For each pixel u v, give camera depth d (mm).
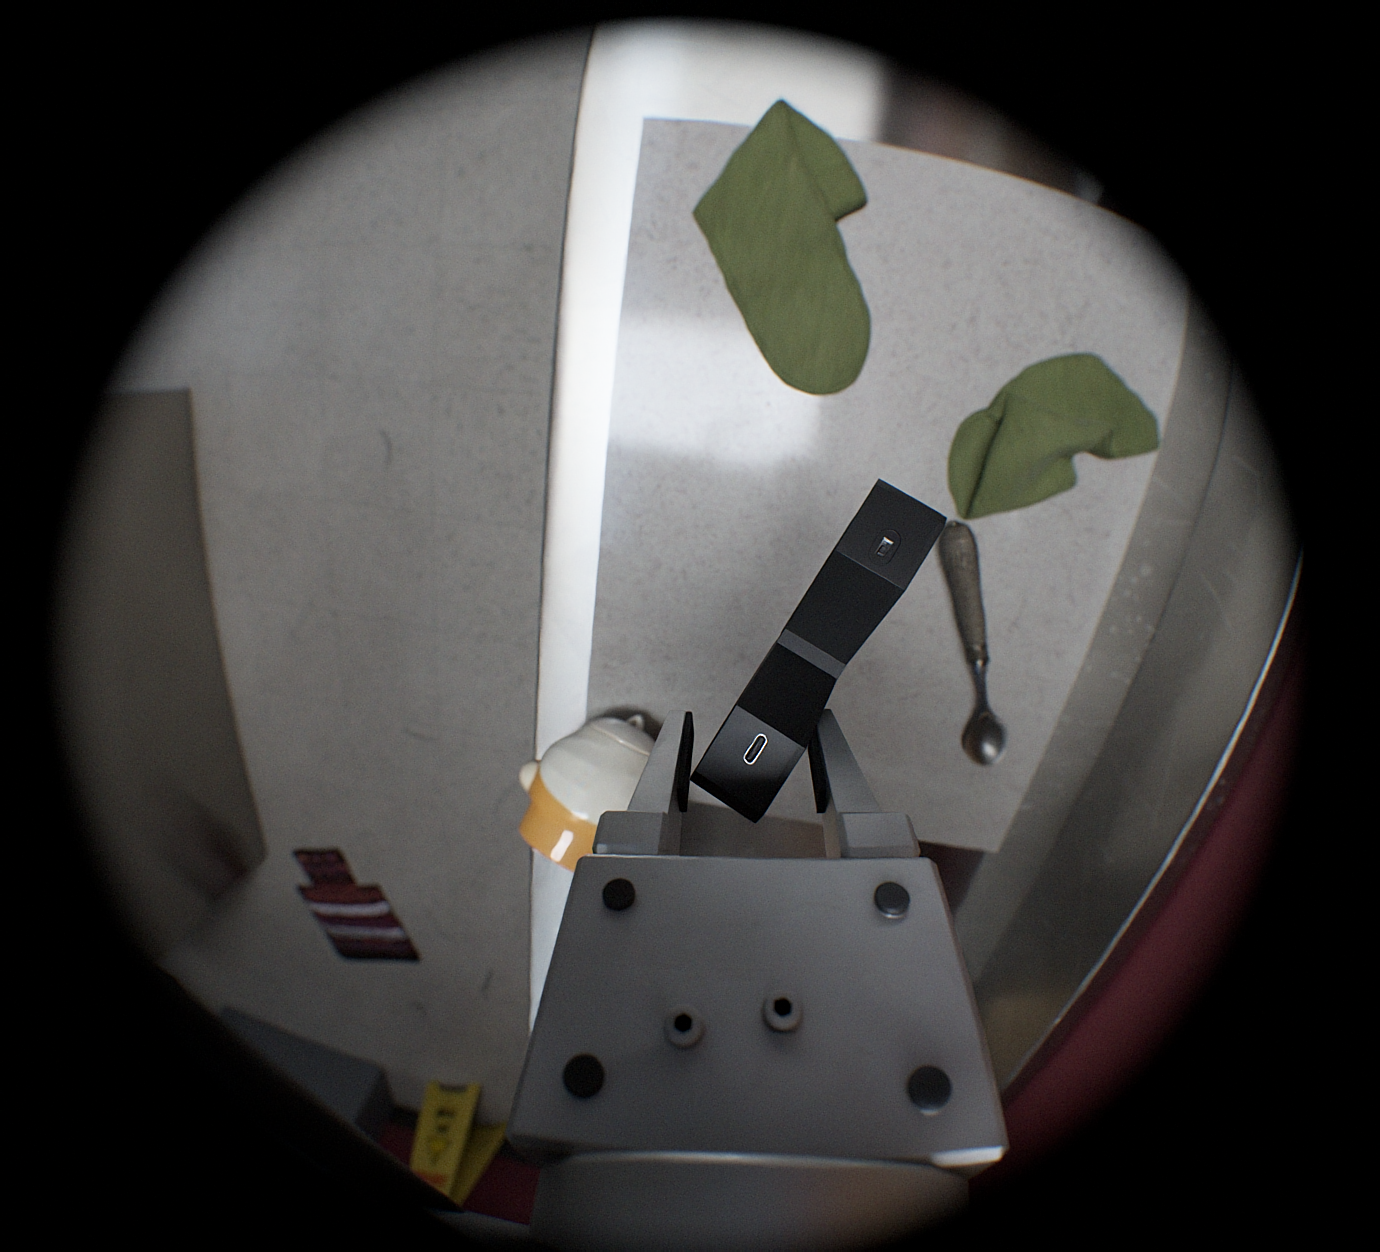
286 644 1528
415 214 1079
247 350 1226
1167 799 309
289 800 1762
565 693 419
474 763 1595
